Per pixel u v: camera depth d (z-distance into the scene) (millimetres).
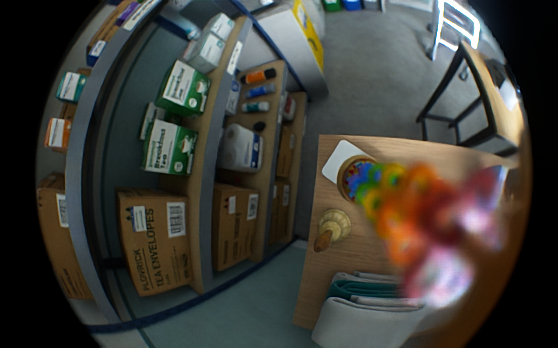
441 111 777
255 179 829
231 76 479
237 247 666
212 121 443
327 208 367
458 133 618
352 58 1155
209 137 441
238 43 467
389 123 1009
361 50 1113
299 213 1279
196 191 440
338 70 1215
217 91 445
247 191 707
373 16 1019
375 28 1026
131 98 418
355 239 329
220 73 456
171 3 313
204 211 442
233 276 646
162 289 310
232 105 908
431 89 811
